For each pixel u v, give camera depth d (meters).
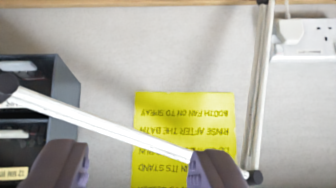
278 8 0.748
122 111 0.675
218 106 0.676
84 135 0.660
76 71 0.702
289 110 0.675
